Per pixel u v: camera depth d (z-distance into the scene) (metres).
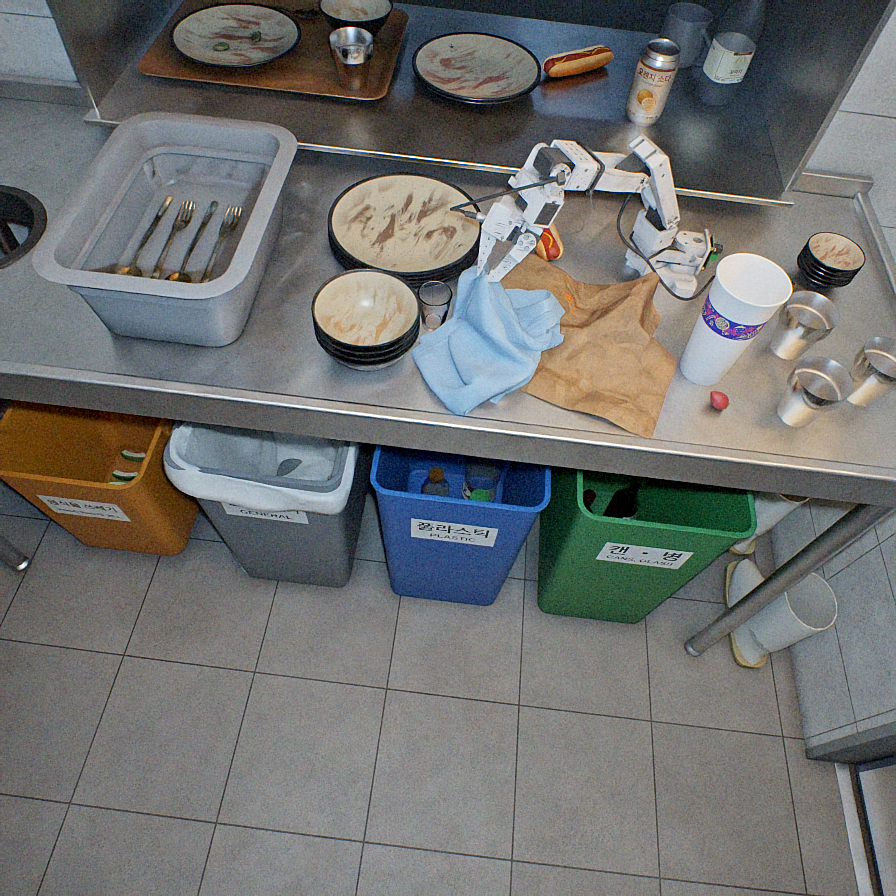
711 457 0.826
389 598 1.603
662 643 1.584
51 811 1.317
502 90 1.161
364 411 0.829
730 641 1.590
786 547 1.667
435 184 1.030
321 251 1.005
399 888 1.285
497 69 1.201
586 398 0.873
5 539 1.503
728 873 1.332
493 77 1.185
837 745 1.358
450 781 1.394
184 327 0.853
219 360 0.879
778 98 1.141
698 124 1.169
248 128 0.948
